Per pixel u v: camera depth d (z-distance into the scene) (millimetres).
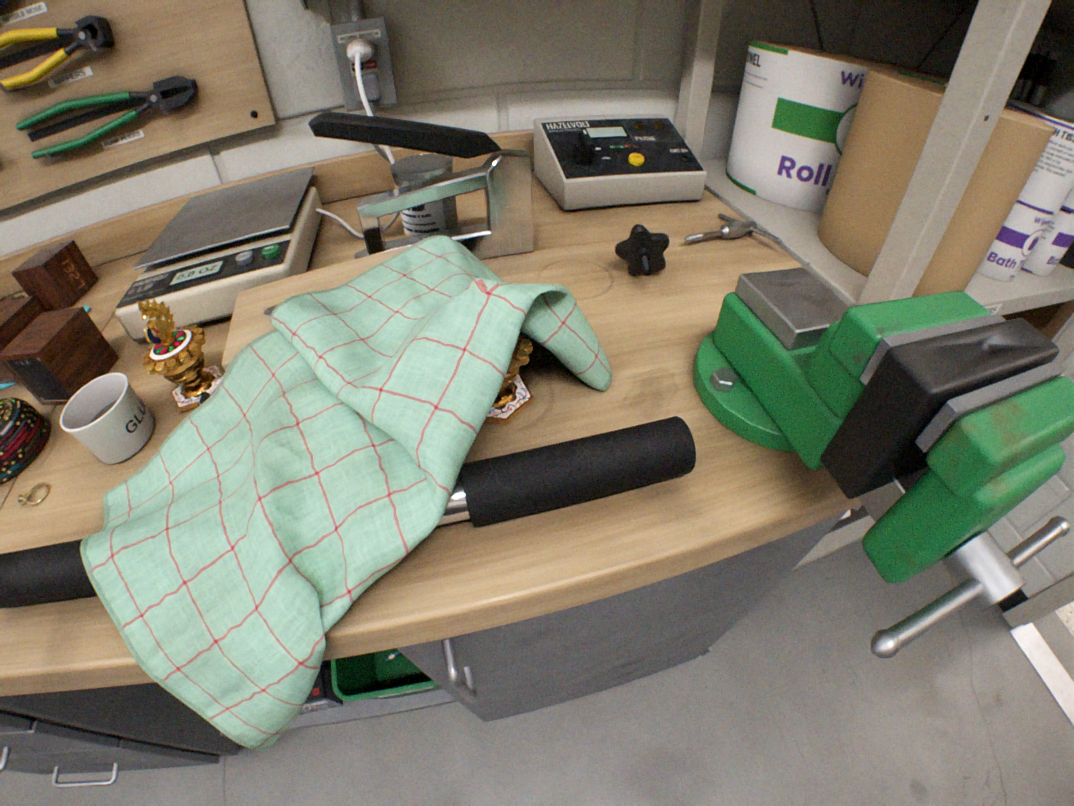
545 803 786
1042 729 749
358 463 240
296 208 437
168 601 198
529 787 808
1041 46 623
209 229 419
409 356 251
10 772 688
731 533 249
